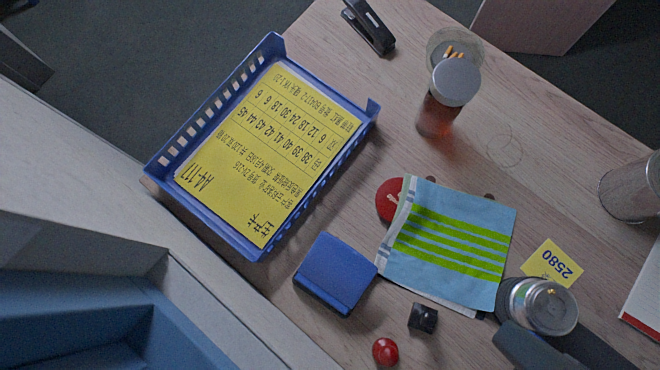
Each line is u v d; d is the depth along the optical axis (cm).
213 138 74.9
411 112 76.3
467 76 59.1
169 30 170.7
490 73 77.9
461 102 59.0
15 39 158.0
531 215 70.7
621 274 67.8
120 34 170.8
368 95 77.4
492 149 74.0
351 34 80.9
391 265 68.5
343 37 80.8
